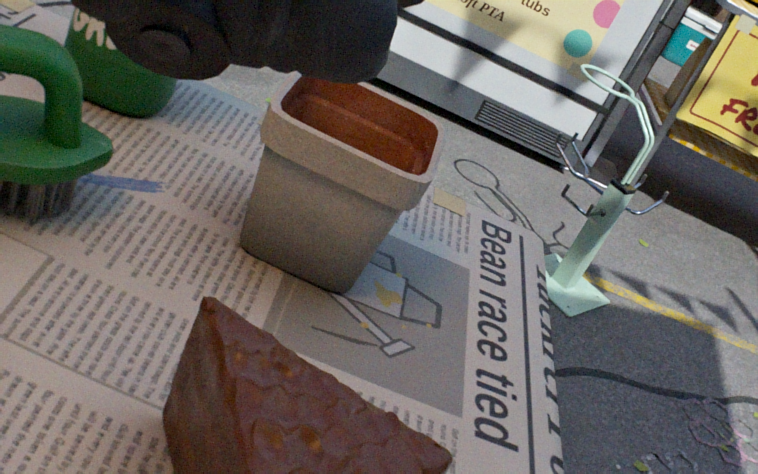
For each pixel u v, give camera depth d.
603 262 2.417
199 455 0.288
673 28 2.806
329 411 0.285
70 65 0.372
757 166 2.973
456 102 2.717
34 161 0.367
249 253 0.454
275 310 0.425
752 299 2.702
